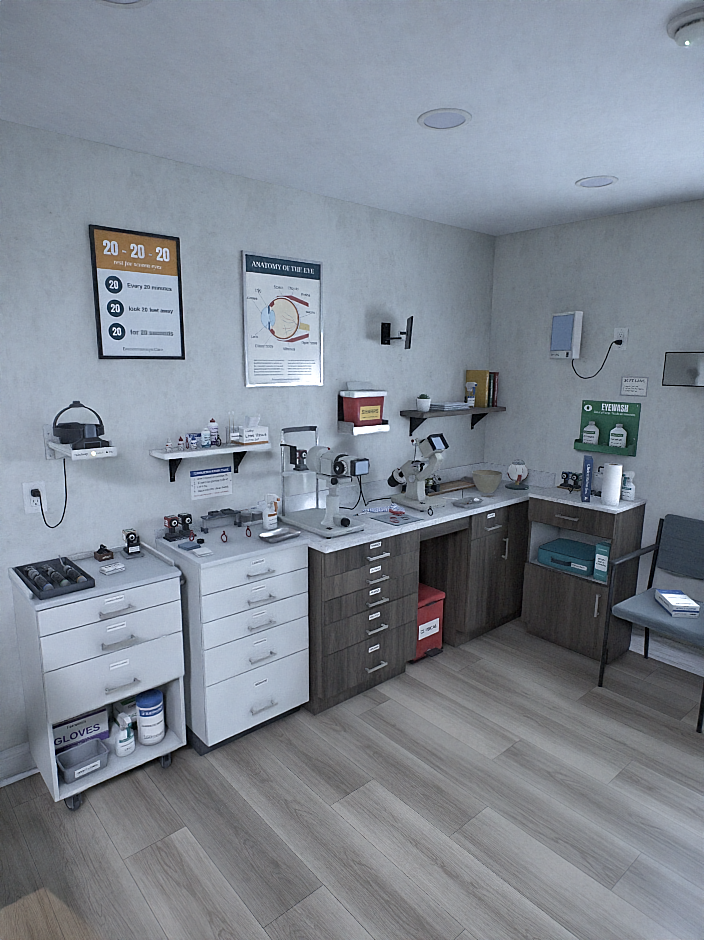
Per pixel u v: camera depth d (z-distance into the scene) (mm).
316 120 1990
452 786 2322
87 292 2260
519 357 3785
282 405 2927
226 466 2772
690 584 3164
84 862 1961
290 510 3032
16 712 2323
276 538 2509
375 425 3204
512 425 3886
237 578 2384
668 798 2266
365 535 2692
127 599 2124
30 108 1910
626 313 3245
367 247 3128
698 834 2095
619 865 1963
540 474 3750
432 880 1902
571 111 1905
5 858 1974
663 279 3082
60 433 2084
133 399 2438
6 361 2118
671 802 2246
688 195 2855
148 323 2421
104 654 2103
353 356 3179
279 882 1891
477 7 1347
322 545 2543
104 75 1684
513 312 3778
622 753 2525
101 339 2304
